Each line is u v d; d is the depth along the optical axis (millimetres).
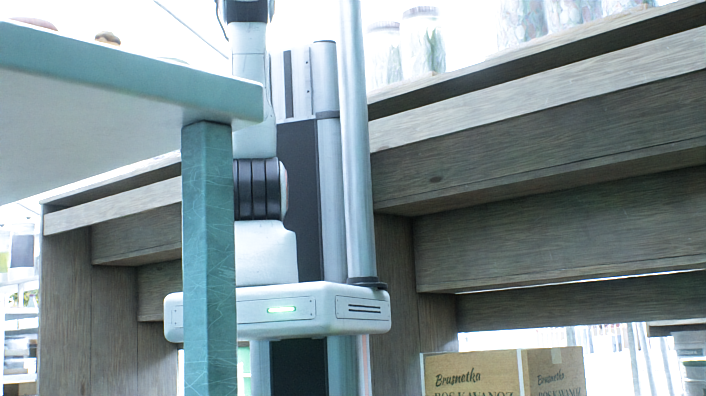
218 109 756
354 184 1541
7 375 4662
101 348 3706
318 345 1596
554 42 2001
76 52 658
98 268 3759
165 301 1386
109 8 5197
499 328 2814
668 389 4516
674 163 2164
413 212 2742
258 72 1506
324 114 1666
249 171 1454
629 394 7895
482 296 2872
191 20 5149
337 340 1586
